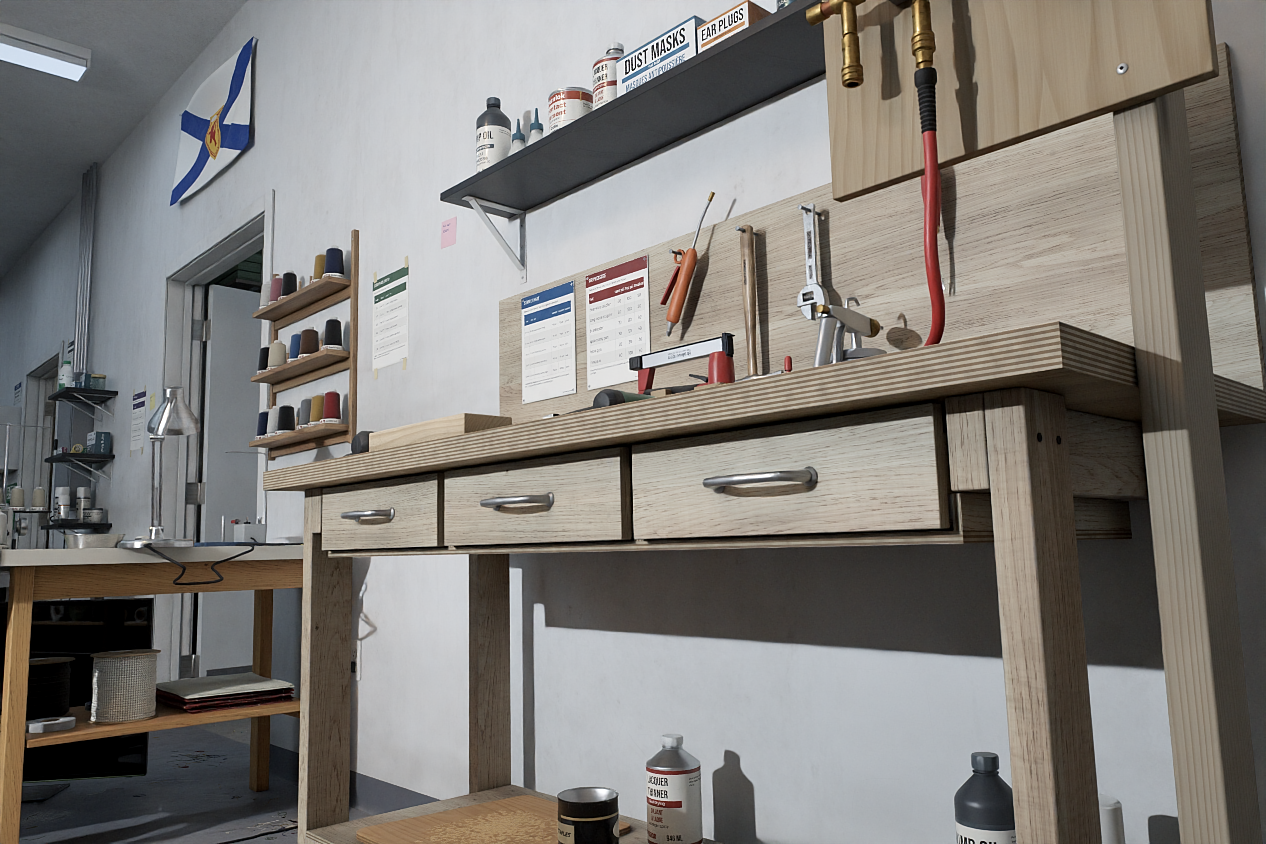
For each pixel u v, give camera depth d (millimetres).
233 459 4468
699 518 1108
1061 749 810
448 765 2422
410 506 1595
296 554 2636
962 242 1455
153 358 4498
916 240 1514
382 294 2857
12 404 6929
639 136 1934
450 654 2451
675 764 1632
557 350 2173
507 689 2143
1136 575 1258
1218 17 1232
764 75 1695
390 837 1703
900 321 1525
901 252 1532
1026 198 1385
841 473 968
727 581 1779
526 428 1273
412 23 2842
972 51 975
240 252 4003
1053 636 824
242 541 2973
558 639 2133
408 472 1573
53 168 5510
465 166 2565
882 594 1535
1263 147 1184
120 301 4991
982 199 1436
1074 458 988
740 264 1785
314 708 1838
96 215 5495
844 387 904
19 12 3943
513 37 2437
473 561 2138
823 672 1608
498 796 2018
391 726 2644
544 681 2159
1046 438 858
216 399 4438
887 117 1044
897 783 1492
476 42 2568
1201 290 888
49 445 6636
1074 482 981
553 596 2157
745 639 1738
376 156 2953
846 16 1030
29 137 5101
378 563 2763
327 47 3282
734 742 1740
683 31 1760
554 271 2240
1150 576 1245
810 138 1708
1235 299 1178
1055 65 910
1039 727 806
